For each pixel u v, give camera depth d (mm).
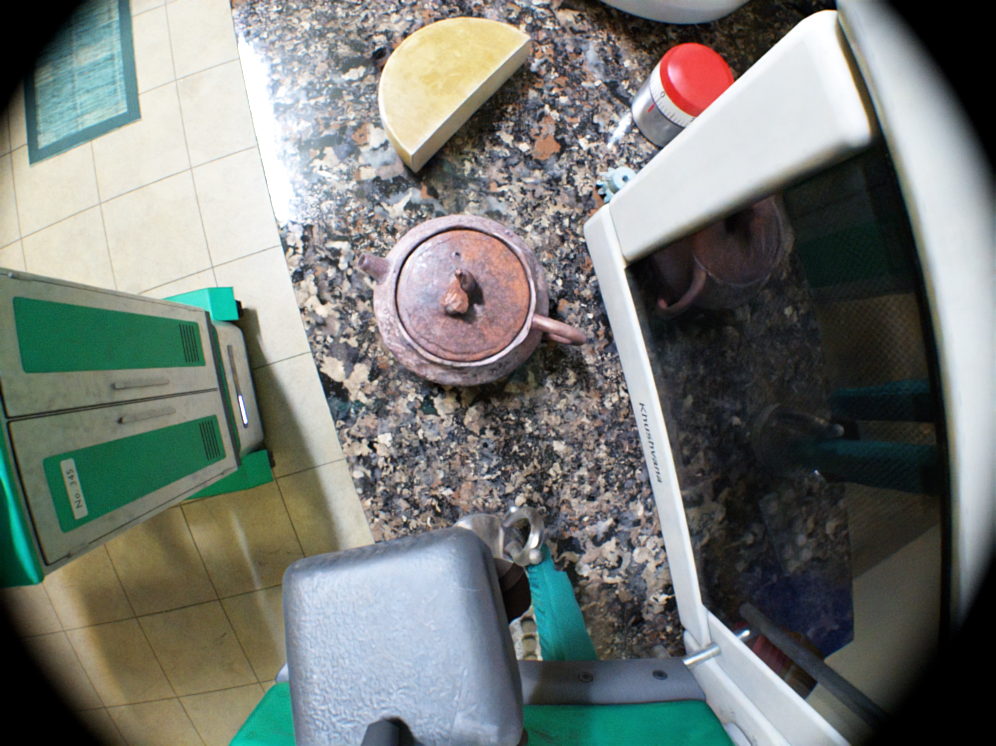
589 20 304
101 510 472
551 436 307
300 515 1135
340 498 1147
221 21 1069
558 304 305
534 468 306
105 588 1066
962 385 78
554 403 306
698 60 250
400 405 294
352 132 286
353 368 290
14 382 380
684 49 250
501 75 281
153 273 1072
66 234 1034
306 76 280
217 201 1089
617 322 275
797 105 100
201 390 795
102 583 1065
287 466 1129
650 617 320
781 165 114
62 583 1048
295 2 277
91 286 532
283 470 1128
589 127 305
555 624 156
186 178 1076
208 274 1092
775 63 101
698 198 158
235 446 893
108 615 1068
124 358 579
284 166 281
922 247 81
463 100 264
